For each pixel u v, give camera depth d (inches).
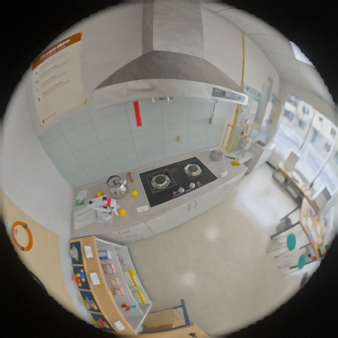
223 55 21.40
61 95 12.60
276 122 60.14
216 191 41.41
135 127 31.95
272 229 43.46
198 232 52.44
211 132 48.73
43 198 13.96
